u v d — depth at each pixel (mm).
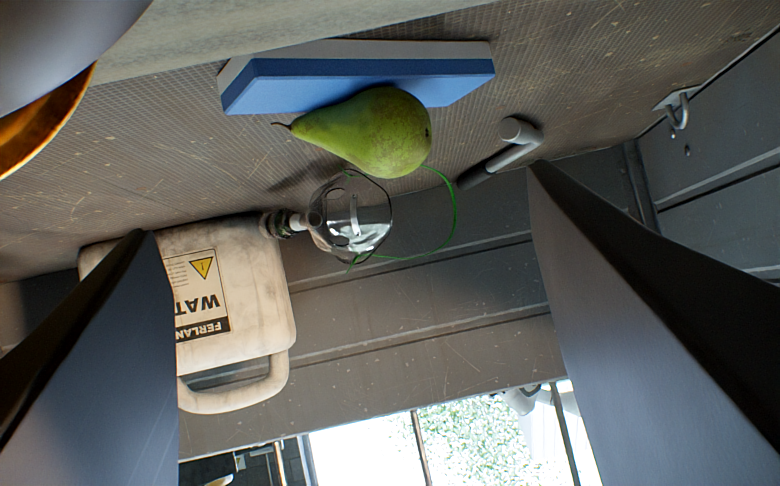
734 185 786
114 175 640
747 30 618
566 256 87
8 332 1099
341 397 1066
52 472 68
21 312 1100
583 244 79
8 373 71
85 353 77
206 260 929
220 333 919
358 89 463
